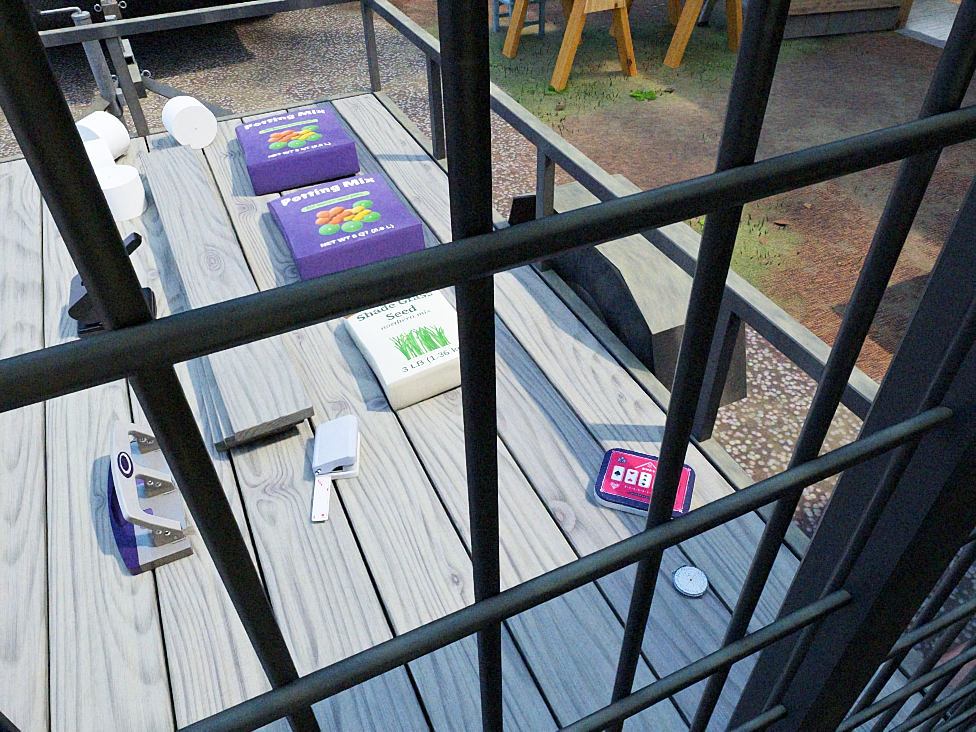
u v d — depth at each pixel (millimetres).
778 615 302
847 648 267
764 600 1087
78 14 2558
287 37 4472
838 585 260
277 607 1095
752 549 1153
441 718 969
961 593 1595
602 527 1190
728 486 1247
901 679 995
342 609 1090
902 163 138
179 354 86
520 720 965
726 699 979
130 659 1039
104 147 2010
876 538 237
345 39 4421
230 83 3924
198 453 103
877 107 3517
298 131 2126
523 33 4436
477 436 126
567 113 3540
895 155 120
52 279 1755
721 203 109
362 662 148
